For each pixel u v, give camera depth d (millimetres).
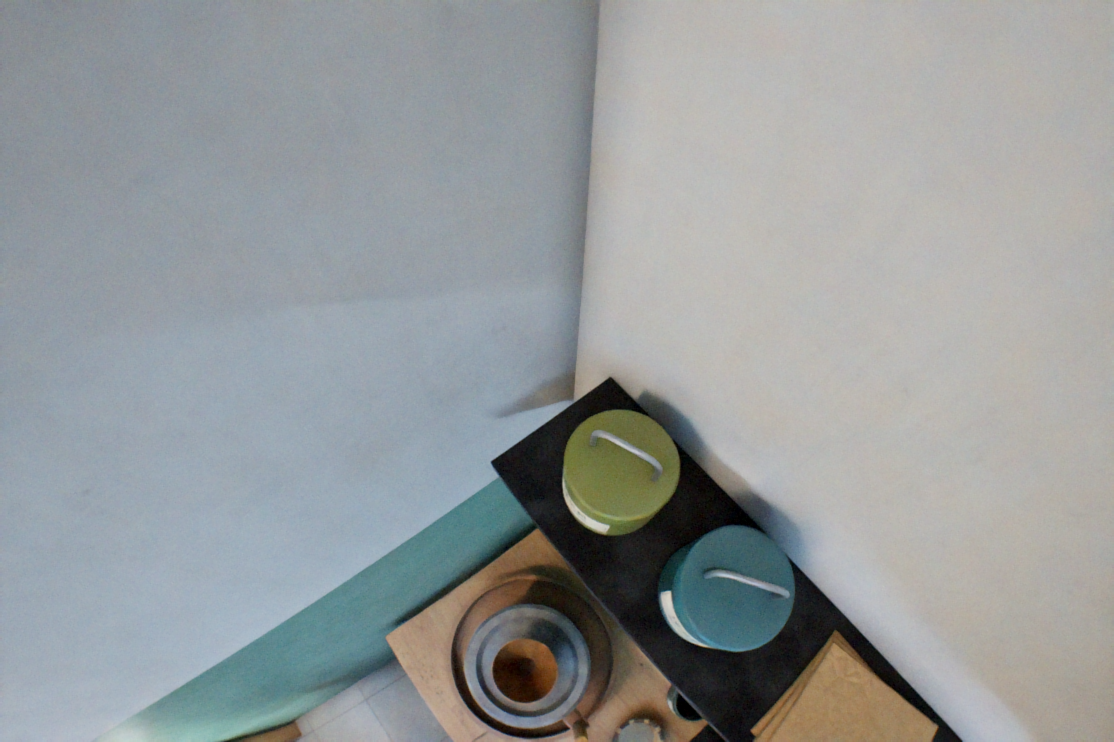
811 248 187
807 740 237
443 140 204
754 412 293
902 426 186
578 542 358
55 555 151
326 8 118
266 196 158
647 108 220
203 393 195
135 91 88
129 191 108
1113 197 62
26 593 139
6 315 86
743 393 293
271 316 202
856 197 152
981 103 87
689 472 398
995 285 115
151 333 151
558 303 402
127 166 102
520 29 181
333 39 130
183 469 212
